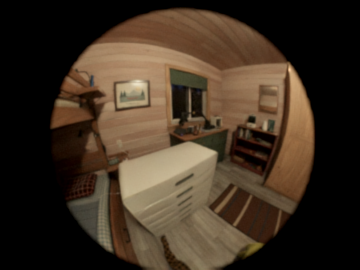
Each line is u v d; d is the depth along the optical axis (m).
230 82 1.756
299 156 0.565
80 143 0.728
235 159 1.916
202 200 0.934
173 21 0.439
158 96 1.231
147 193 0.404
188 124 1.667
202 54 1.187
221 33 0.574
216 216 0.849
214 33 0.602
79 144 0.720
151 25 0.457
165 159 0.670
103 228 0.319
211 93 1.848
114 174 1.096
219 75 1.844
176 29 0.578
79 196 0.435
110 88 0.807
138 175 0.487
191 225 0.772
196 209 0.930
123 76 0.847
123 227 0.552
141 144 1.298
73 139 0.648
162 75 1.146
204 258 0.378
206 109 1.949
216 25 0.453
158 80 1.142
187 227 0.750
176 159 0.669
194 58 1.322
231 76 1.674
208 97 1.810
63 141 0.542
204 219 0.834
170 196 0.527
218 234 0.616
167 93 1.279
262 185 1.137
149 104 1.174
